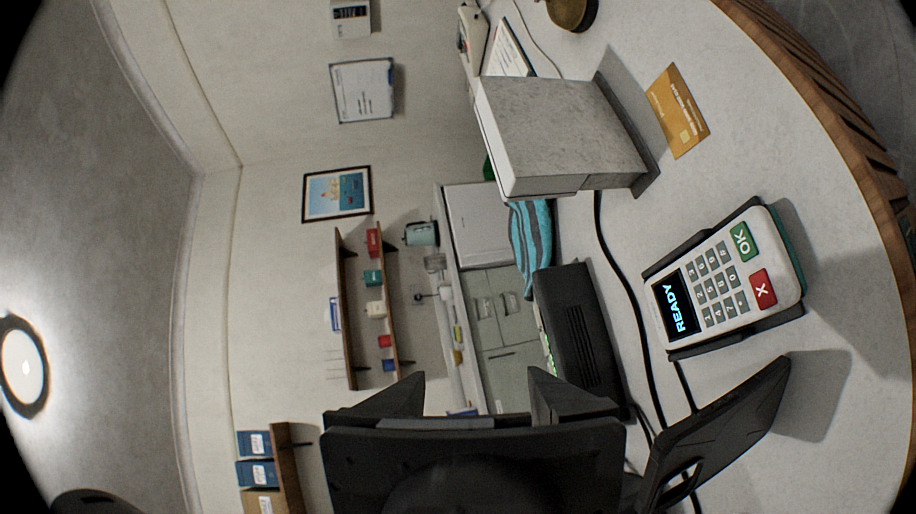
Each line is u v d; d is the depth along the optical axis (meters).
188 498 1.365
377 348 2.162
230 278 2.173
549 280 0.482
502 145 0.322
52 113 0.667
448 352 2.209
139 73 1.376
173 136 1.978
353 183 2.664
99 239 1.176
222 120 2.086
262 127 2.304
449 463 0.088
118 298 1.309
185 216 2.232
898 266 0.089
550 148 0.323
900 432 0.059
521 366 1.763
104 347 1.098
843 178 0.129
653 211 0.344
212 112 1.968
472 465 0.086
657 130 0.314
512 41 0.605
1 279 0.354
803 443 0.153
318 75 2.055
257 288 2.184
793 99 0.155
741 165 0.220
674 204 0.310
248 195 2.485
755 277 0.187
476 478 0.078
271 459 1.634
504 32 0.633
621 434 0.093
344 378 2.040
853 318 0.126
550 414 0.128
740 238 0.198
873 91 0.376
